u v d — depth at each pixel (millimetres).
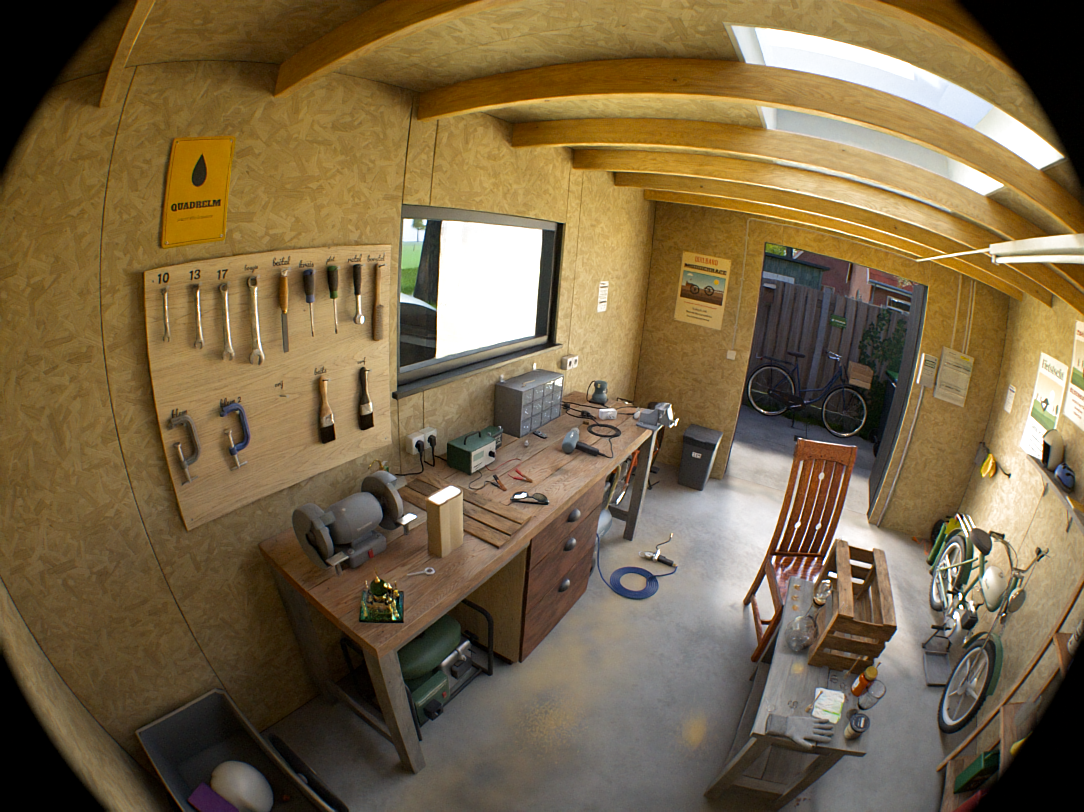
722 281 3485
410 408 1806
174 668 958
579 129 1686
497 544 1445
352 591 1165
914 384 2768
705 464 3636
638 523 3032
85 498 700
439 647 1611
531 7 709
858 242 2749
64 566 607
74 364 634
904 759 1051
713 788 1203
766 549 2937
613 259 3102
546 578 1879
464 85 1247
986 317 2199
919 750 1051
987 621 1487
